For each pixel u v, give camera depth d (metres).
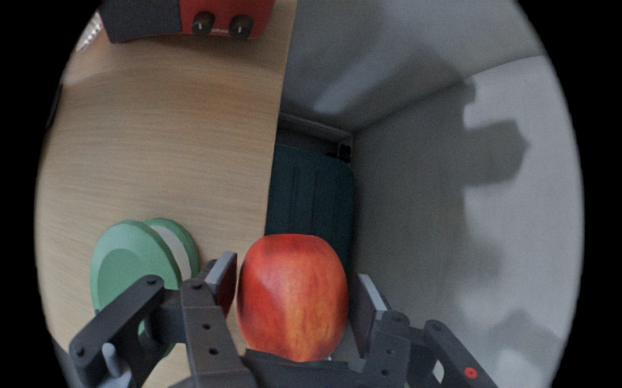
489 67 0.425
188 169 0.262
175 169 0.256
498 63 0.386
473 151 0.522
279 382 0.057
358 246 1.059
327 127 1.144
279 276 0.111
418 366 0.086
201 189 0.268
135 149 0.235
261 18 0.222
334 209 1.011
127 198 0.234
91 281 0.114
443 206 0.627
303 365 0.065
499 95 0.413
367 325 0.103
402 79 0.658
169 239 0.188
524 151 0.354
